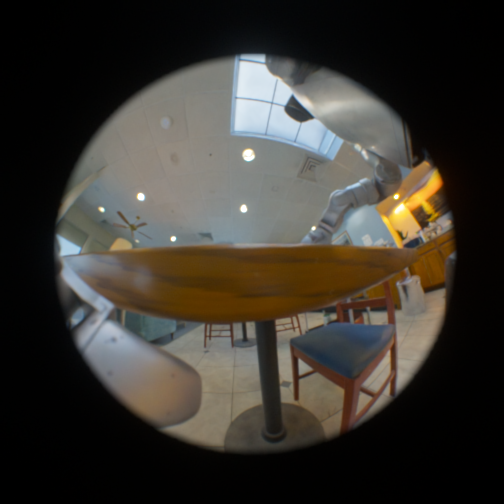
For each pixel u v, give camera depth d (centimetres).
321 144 136.4
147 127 50.1
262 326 31.5
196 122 71.9
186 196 184.4
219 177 162.3
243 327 150.9
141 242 291.7
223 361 84.7
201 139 96.3
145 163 95.4
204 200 203.7
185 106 47.8
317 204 234.7
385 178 10.0
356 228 214.7
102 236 166.5
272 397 19.0
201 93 38.7
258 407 26.6
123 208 149.5
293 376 37.4
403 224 115.7
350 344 23.3
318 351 27.8
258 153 129.8
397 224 131.5
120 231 209.6
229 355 99.8
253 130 125.6
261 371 25.1
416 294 44.3
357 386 9.4
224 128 88.7
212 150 116.0
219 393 37.9
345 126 7.9
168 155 101.6
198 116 65.2
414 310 41.7
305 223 305.9
